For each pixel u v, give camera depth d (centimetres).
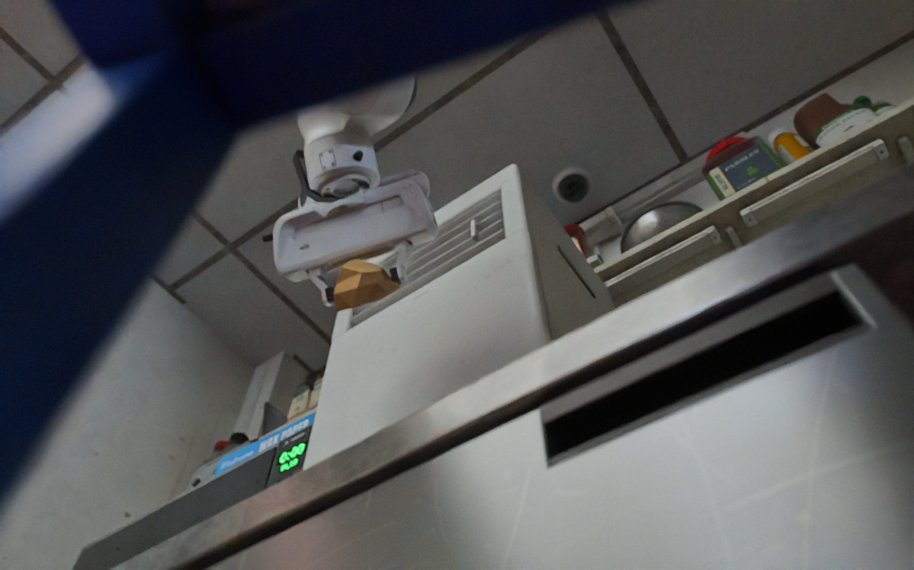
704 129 186.4
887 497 31.0
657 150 190.0
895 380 34.5
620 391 44.9
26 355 13.4
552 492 42.4
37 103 185.3
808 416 35.8
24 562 146.4
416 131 187.7
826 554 30.9
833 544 31.0
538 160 191.4
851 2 167.5
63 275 14.9
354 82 23.7
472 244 110.2
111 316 16.0
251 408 217.0
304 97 24.0
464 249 110.7
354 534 50.9
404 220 81.6
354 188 88.4
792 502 33.3
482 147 189.5
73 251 15.4
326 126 85.5
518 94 181.2
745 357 44.8
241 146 190.7
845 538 30.9
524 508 42.8
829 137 132.0
